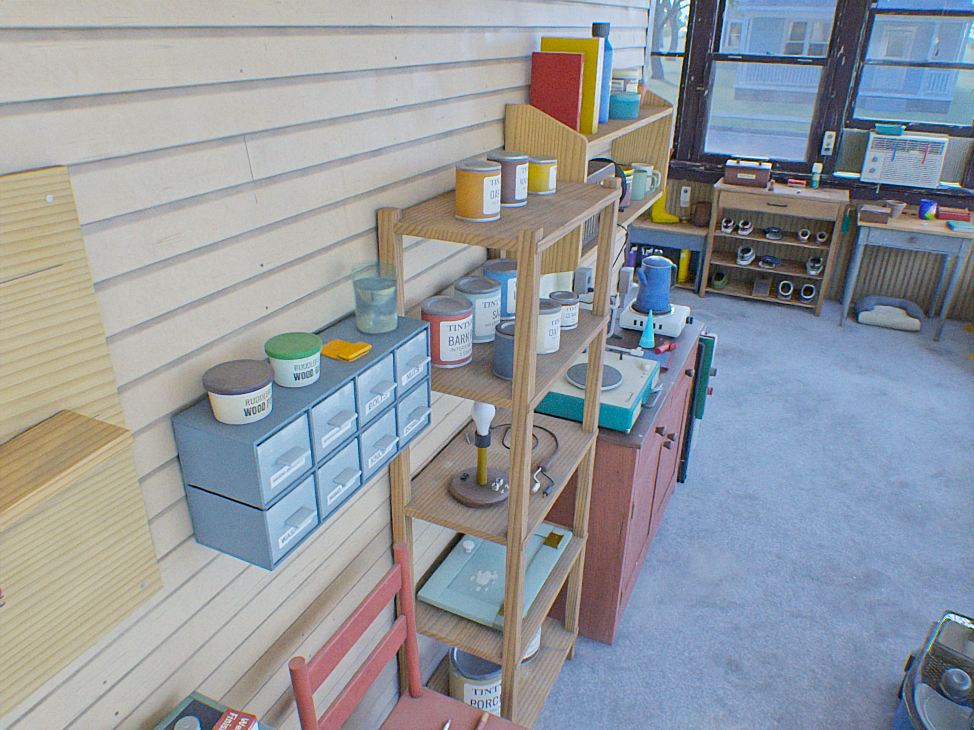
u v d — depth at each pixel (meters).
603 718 2.155
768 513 3.079
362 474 1.235
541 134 1.807
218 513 1.052
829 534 2.958
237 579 1.233
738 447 3.557
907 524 3.026
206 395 1.080
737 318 5.122
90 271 0.856
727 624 2.503
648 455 2.290
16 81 0.734
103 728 1.015
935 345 4.756
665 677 2.295
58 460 0.750
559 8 2.031
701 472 3.353
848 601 2.612
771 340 4.776
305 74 1.126
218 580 1.181
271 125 1.081
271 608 1.330
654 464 2.495
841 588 2.673
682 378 2.672
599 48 1.837
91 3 0.790
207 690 1.214
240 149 1.042
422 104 1.474
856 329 4.981
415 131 1.459
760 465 3.414
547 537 2.069
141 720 1.083
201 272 1.019
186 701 1.105
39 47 0.752
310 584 1.444
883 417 3.859
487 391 1.447
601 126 2.078
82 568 0.907
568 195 1.612
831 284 5.467
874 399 4.044
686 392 2.911
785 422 3.790
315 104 1.166
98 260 0.864
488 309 1.636
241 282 1.102
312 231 1.227
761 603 2.597
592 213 1.530
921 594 2.650
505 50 1.761
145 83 0.871
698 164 5.480
